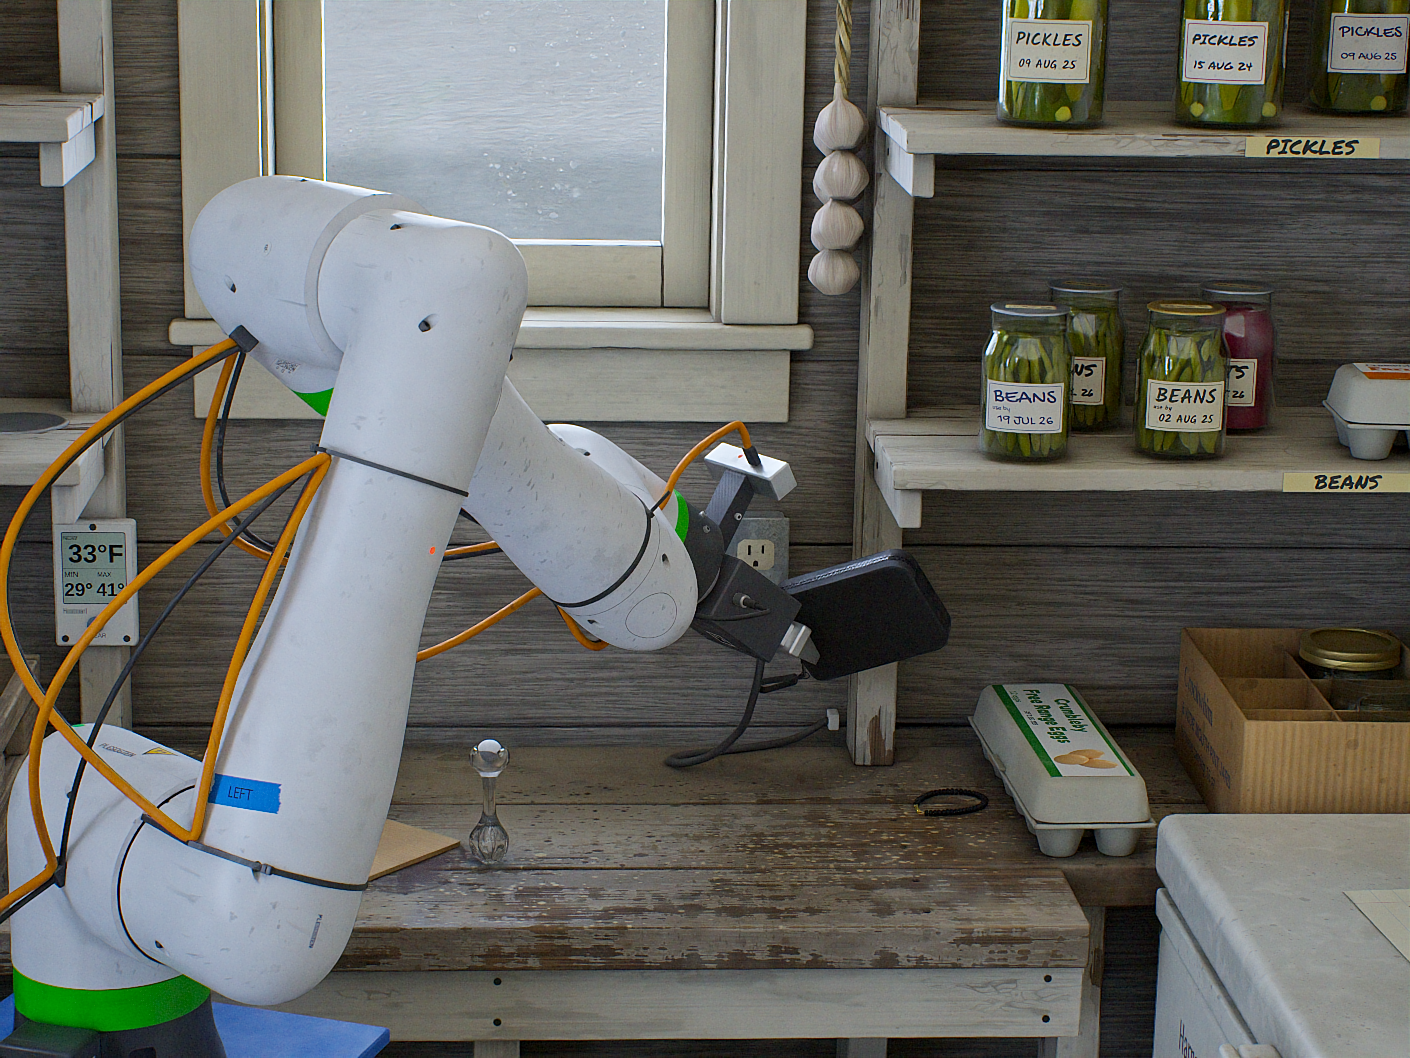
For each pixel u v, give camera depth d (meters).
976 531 2.794
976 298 2.741
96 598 2.641
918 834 2.568
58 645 2.767
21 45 2.635
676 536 2.339
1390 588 2.833
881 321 2.644
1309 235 2.746
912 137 2.399
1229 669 2.788
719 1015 2.395
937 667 2.824
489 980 2.376
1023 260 2.736
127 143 2.661
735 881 2.448
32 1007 2.032
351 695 1.878
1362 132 2.447
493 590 2.779
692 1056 2.904
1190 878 2.338
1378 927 2.210
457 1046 2.886
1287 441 2.600
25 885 1.947
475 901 2.392
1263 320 2.613
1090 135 2.408
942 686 2.828
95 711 2.686
